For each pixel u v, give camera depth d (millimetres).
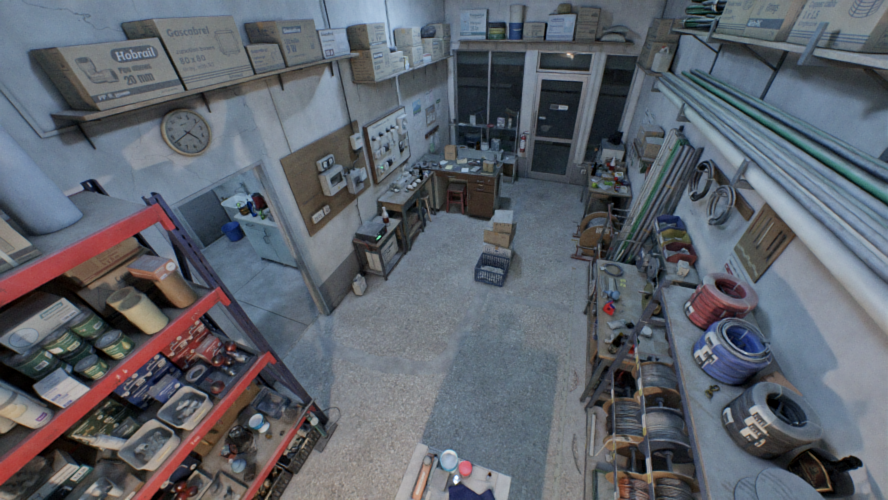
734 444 999
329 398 2854
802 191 877
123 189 1605
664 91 2335
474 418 2686
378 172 4021
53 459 1276
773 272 1393
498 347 3271
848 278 666
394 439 2558
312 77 2742
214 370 1793
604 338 2351
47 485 1209
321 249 3337
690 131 2655
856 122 1087
